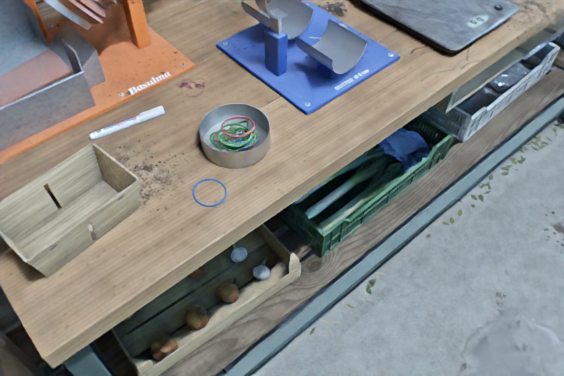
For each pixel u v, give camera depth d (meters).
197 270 1.418
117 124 0.891
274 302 1.409
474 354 1.540
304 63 1.006
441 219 1.861
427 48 1.054
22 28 0.977
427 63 1.022
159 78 0.979
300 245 1.528
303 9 1.011
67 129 0.896
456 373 1.504
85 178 0.798
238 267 1.469
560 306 1.641
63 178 0.768
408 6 1.101
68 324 0.668
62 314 0.677
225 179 0.828
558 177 1.989
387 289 1.680
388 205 1.625
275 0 1.057
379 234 1.554
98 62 0.938
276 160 0.854
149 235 0.758
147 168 0.842
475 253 1.768
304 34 1.069
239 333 1.352
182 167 0.844
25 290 0.700
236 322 1.372
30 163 0.850
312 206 1.568
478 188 1.954
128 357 1.227
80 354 0.730
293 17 1.030
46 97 0.852
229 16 1.130
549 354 1.540
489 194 1.935
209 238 0.755
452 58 1.033
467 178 1.723
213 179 0.823
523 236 1.813
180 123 0.911
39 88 0.908
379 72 1.004
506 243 1.794
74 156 0.766
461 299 1.657
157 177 0.830
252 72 0.992
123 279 0.711
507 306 1.641
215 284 1.434
